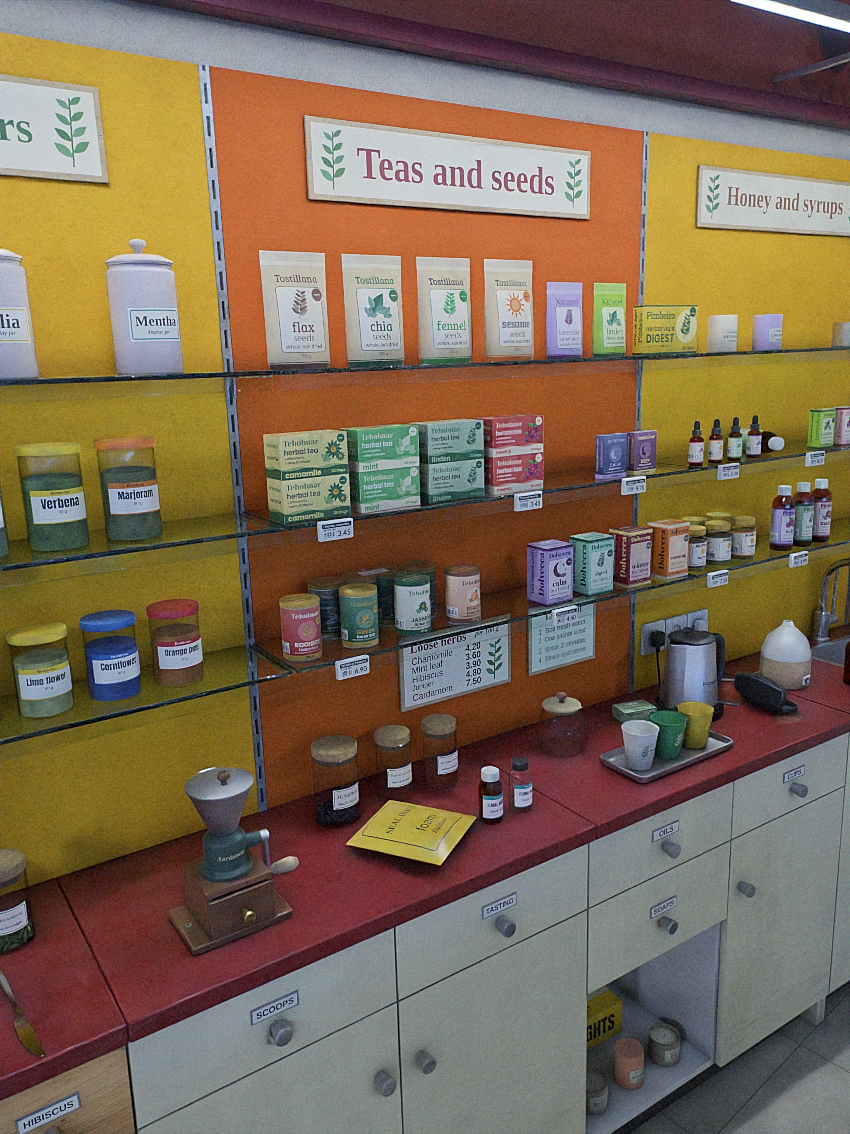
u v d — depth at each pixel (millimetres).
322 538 1567
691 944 2196
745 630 2649
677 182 2177
